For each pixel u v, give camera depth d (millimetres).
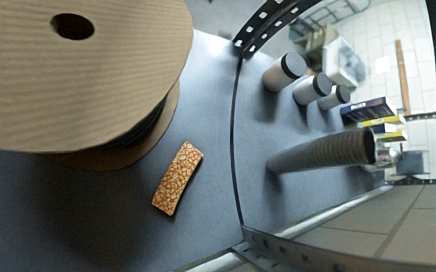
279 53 1391
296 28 1424
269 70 249
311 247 175
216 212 202
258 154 291
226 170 223
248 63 220
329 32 1375
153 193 87
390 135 755
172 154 118
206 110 165
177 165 124
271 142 321
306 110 420
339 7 1369
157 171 93
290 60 242
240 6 599
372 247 266
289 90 350
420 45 1382
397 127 1680
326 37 1360
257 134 283
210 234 186
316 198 474
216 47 134
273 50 1295
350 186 666
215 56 142
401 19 1361
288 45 1479
